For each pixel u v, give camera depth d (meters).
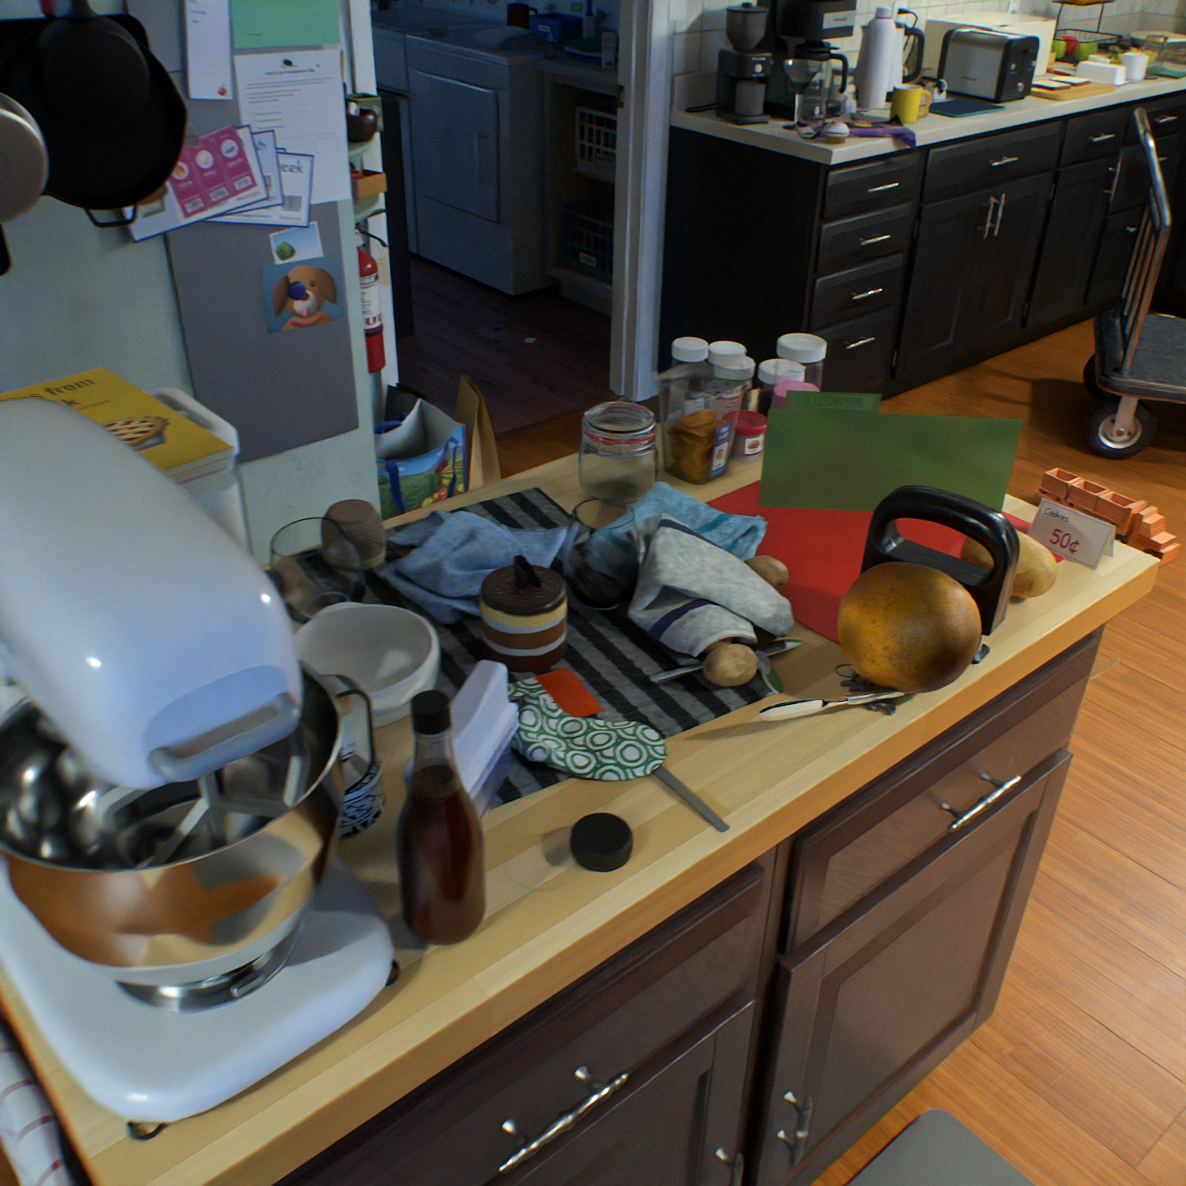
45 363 2.157
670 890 0.946
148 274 2.211
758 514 1.444
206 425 1.067
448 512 1.428
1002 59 3.686
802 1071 1.350
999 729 1.304
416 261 5.239
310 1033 0.783
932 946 1.468
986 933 1.595
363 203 2.791
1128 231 4.492
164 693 0.604
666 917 0.961
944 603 1.068
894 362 3.834
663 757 1.053
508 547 1.303
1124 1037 1.906
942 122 3.496
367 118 2.667
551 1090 0.980
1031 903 2.142
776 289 3.479
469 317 4.652
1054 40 4.384
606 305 4.691
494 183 4.601
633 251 3.747
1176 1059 1.873
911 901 1.346
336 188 2.371
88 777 0.831
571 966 0.896
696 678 1.157
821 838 1.133
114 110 1.844
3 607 0.641
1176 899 2.157
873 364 3.742
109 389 1.085
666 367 3.969
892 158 3.379
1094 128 4.004
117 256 2.160
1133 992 1.981
